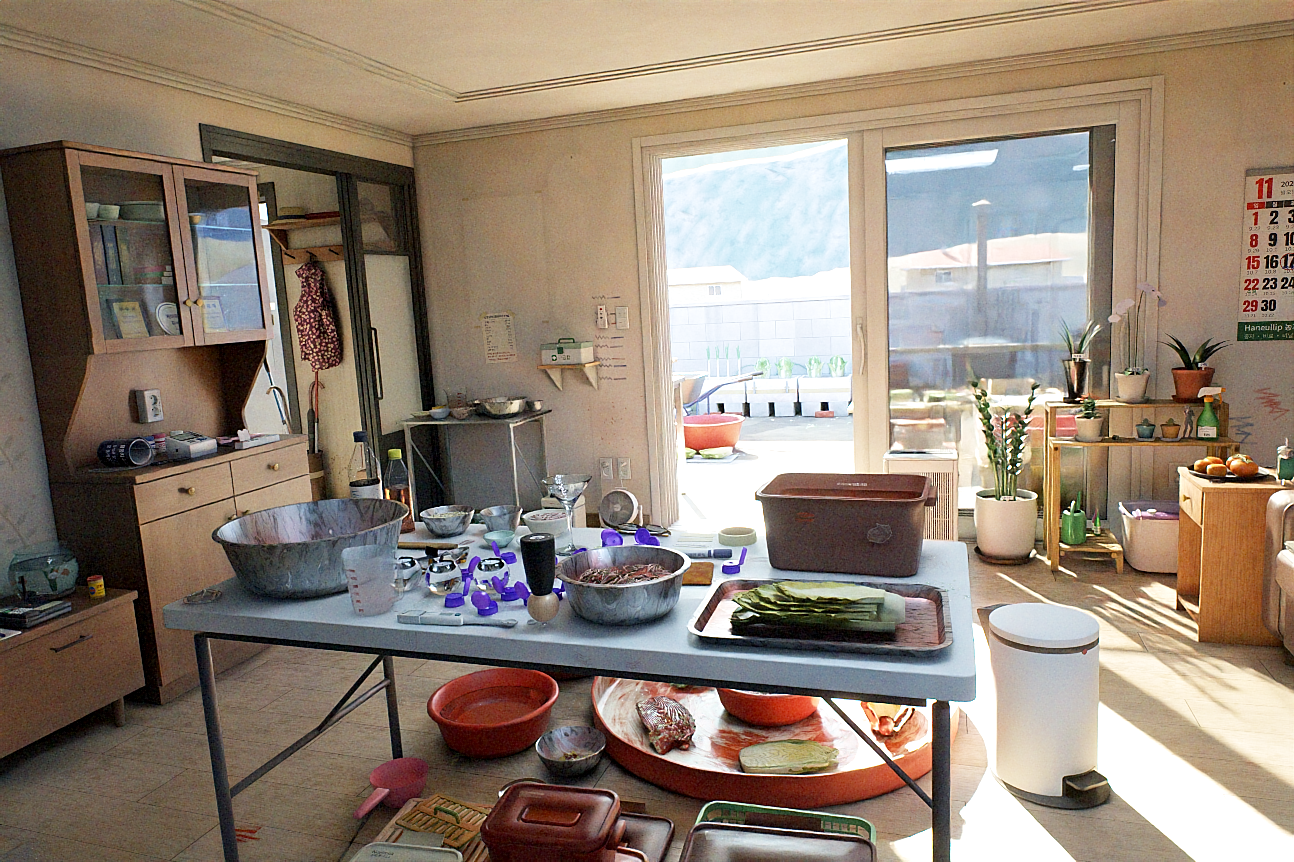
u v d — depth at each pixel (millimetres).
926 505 1713
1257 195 3792
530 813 1747
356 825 2258
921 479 1855
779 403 9089
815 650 1378
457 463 5331
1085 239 4106
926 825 2124
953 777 2323
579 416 5016
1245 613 3008
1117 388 4109
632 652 1433
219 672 3275
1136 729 2511
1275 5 3413
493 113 4574
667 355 4956
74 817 2365
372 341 4750
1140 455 4107
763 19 3242
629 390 4892
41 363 2941
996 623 2246
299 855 2145
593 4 2972
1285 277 3805
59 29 2909
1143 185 3931
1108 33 3690
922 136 4213
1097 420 3763
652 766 2348
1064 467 4292
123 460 3051
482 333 5136
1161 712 2599
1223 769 2286
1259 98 3740
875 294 4398
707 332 9722
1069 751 2163
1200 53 3783
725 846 1693
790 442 7557
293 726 2824
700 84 4197
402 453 5022
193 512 3116
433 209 5112
